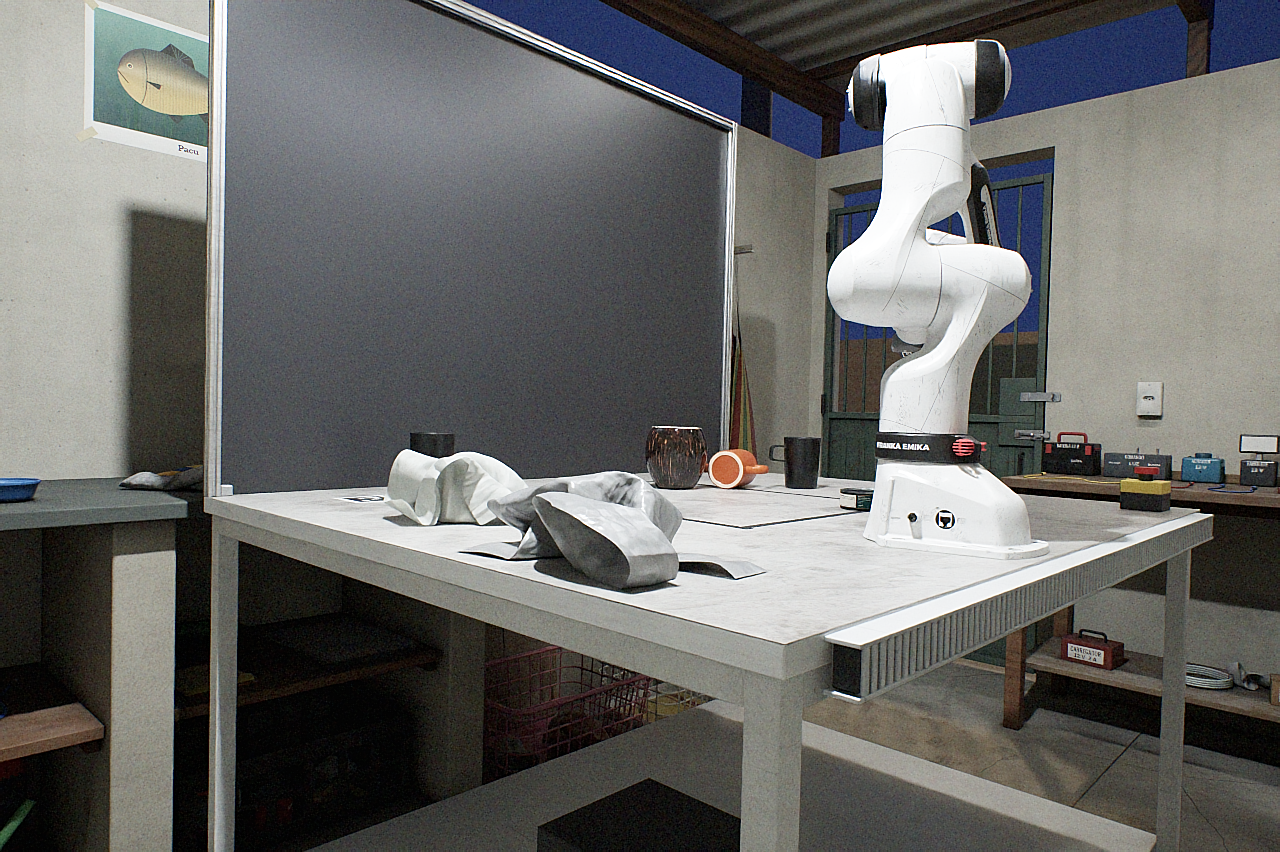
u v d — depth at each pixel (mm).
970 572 868
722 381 2354
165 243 1932
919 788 1794
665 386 2191
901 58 1162
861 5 3226
